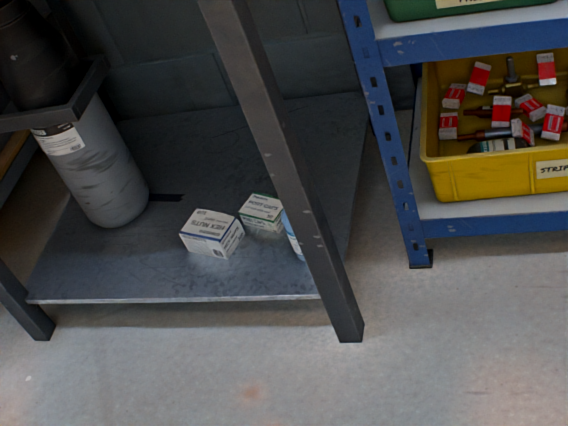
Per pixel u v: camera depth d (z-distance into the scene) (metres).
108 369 1.339
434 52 0.973
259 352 1.271
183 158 1.547
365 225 1.414
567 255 1.223
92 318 1.447
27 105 1.228
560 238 1.253
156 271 1.325
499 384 1.092
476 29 0.934
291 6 1.488
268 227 1.307
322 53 1.560
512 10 0.940
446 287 1.254
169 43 1.614
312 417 1.148
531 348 1.119
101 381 1.323
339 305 1.155
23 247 1.679
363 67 1.010
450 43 0.957
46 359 1.402
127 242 1.406
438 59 0.980
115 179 1.371
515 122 1.218
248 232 1.329
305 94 1.651
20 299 1.360
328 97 1.553
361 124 1.456
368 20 0.953
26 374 1.388
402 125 1.595
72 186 1.369
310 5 1.477
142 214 1.454
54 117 1.216
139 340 1.370
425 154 1.164
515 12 0.935
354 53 0.996
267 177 1.423
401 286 1.284
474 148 1.214
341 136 1.447
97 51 1.666
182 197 1.455
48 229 1.699
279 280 1.224
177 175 1.511
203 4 0.794
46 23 1.201
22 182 1.879
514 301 1.191
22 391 1.359
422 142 1.186
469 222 1.197
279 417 1.165
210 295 1.245
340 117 1.492
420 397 1.118
